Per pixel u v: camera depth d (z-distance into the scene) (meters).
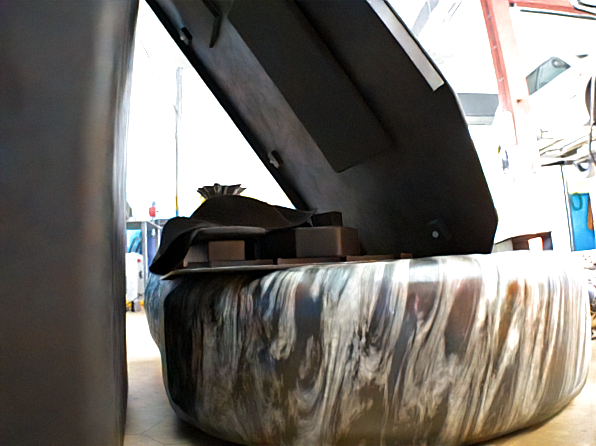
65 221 0.361
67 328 0.350
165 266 0.557
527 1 5.684
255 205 0.592
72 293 0.356
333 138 0.678
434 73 0.462
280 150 0.882
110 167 0.398
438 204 0.597
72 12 0.382
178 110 8.847
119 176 0.532
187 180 8.789
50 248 0.354
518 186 5.344
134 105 5.907
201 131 8.947
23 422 0.327
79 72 0.379
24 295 0.343
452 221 0.594
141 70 6.270
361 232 0.819
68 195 0.364
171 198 8.279
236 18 0.683
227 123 9.001
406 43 0.458
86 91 0.380
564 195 9.222
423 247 0.687
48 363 0.341
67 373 0.345
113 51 0.403
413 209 0.650
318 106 0.657
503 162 7.158
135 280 3.663
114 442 0.365
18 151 0.355
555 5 5.730
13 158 0.353
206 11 0.748
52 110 0.368
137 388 0.790
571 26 7.711
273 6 0.592
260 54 0.695
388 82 0.534
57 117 0.369
